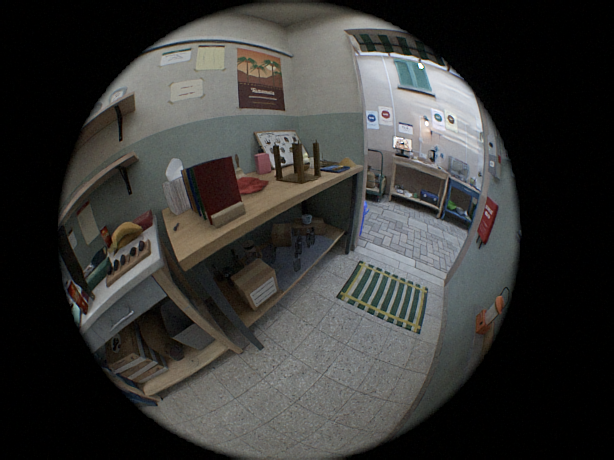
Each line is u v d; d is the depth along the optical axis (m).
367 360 0.625
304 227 1.320
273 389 0.543
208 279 0.395
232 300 0.859
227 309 0.483
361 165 1.062
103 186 0.288
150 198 0.574
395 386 0.379
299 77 0.888
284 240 1.229
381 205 2.376
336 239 1.287
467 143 0.858
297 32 0.454
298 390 0.532
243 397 0.474
